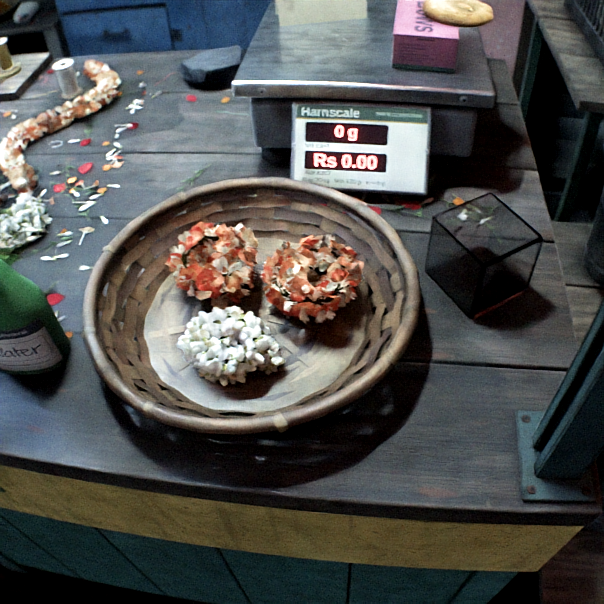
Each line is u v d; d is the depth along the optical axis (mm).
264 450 492
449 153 698
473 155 749
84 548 814
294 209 642
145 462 487
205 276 546
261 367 528
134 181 742
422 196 697
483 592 719
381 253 586
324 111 658
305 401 512
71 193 734
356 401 520
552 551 518
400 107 646
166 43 2352
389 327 537
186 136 804
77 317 595
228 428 440
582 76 855
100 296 549
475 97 624
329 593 813
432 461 478
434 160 729
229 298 585
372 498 460
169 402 496
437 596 771
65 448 497
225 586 861
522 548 515
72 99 904
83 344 573
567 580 813
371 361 513
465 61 667
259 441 498
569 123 1602
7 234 658
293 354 546
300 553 589
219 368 501
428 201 686
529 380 524
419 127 650
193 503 510
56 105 896
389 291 562
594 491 444
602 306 345
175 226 628
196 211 633
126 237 585
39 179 760
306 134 668
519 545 509
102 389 536
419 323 572
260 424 439
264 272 556
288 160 754
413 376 534
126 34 2330
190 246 576
